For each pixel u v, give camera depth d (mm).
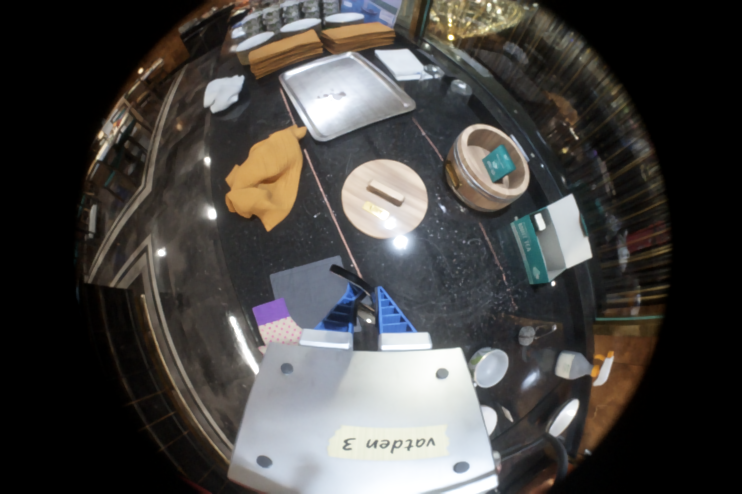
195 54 1735
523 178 395
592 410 301
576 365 329
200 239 1301
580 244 354
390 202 455
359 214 448
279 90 531
